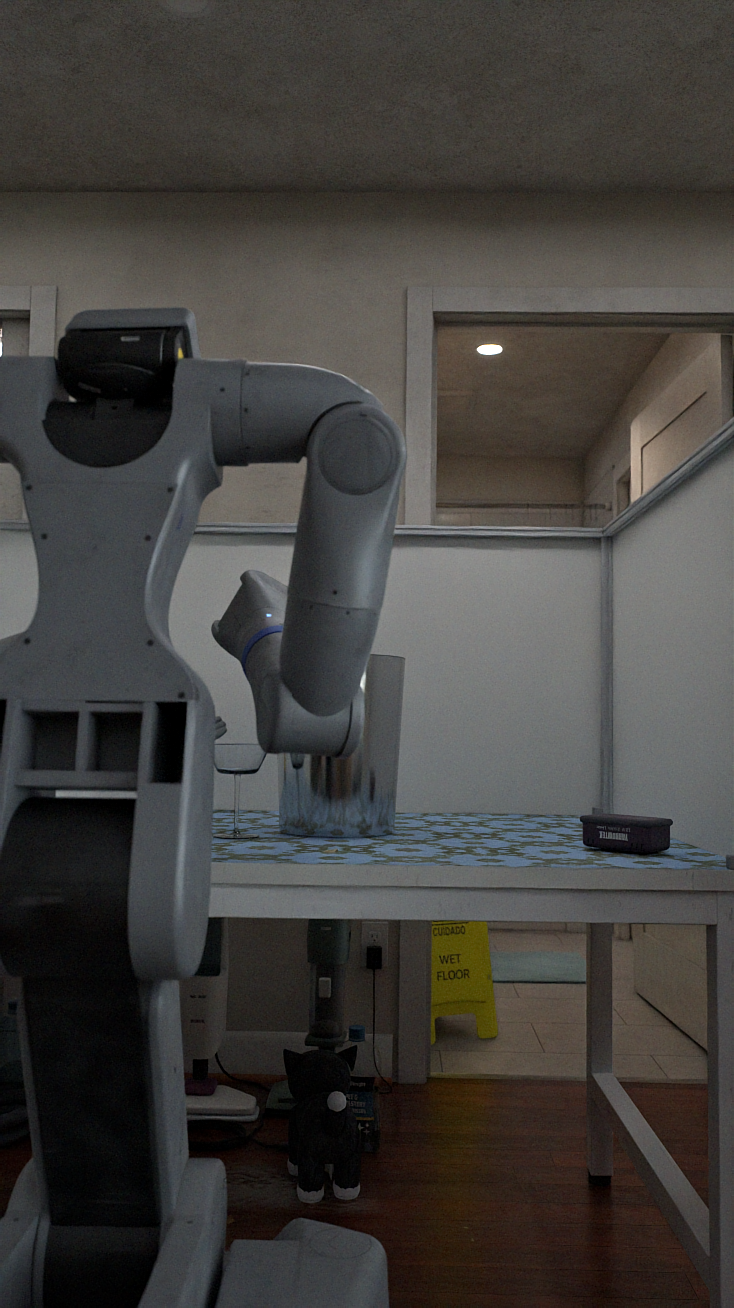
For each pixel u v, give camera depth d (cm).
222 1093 247.9
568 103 244.1
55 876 83.7
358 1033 226.2
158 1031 92.4
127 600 91.2
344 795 166.9
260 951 271.2
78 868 83.9
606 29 218.2
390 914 136.0
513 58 228.1
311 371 97.1
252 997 270.3
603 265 282.8
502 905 136.1
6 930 83.5
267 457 98.7
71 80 238.2
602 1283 171.5
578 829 187.7
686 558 169.2
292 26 218.7
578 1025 321.4
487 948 313.7
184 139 261.5
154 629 91.2
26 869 83.9
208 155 268.7
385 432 95.3
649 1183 165.9
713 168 271.4
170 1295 85.7
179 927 83.6
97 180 281.9
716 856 149.9
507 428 508.5
